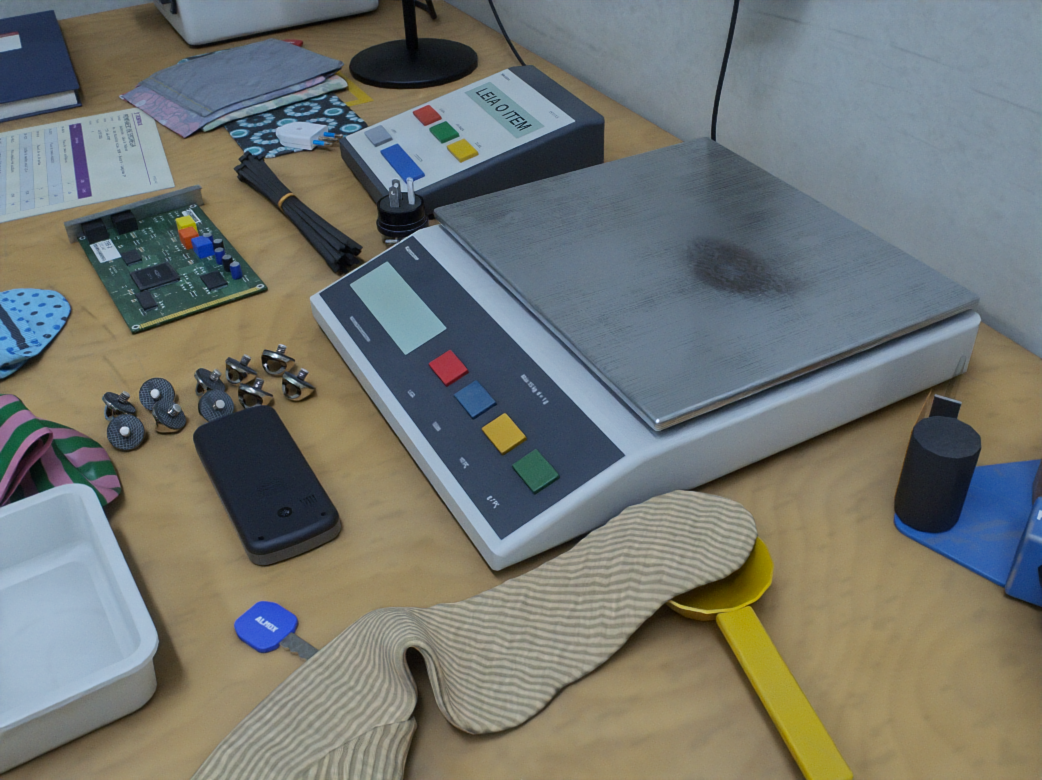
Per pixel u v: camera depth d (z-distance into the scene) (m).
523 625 0.489
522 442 0.547
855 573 0.516
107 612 0.504
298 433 0.617
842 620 0.492
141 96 1.056
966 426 0.518
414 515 0.558
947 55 0.657
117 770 0.437
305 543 0.533
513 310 0.626
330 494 0.574
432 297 0.655
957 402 0.533
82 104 1.059
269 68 1.068
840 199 0.789
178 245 0.800
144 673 0.447
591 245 0.659
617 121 0.977
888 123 0.721
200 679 0.475
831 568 0.519
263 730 0.439
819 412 0.573
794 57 0.784
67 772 0.437
